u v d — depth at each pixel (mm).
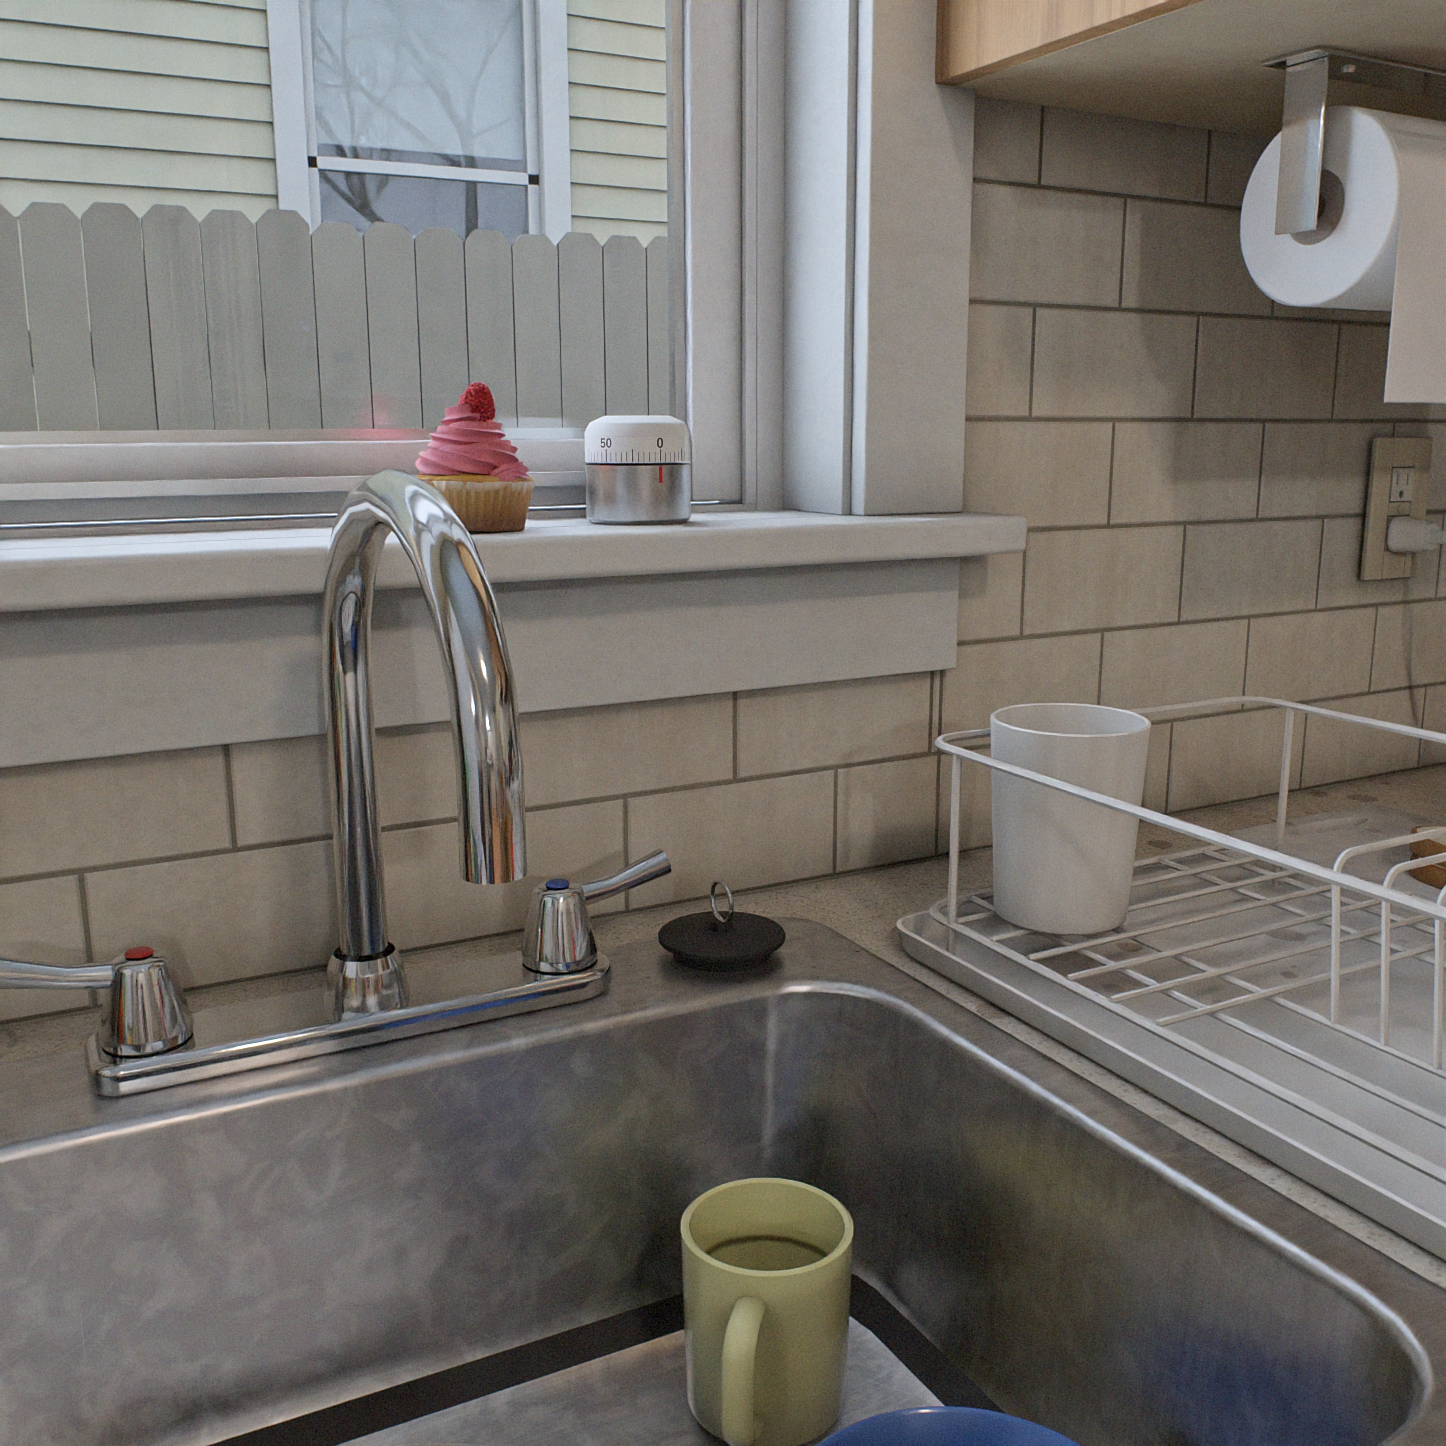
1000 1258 640
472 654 453
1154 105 882
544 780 806
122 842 701
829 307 860
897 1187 713
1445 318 772
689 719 845
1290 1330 495
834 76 829
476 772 451
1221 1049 655
